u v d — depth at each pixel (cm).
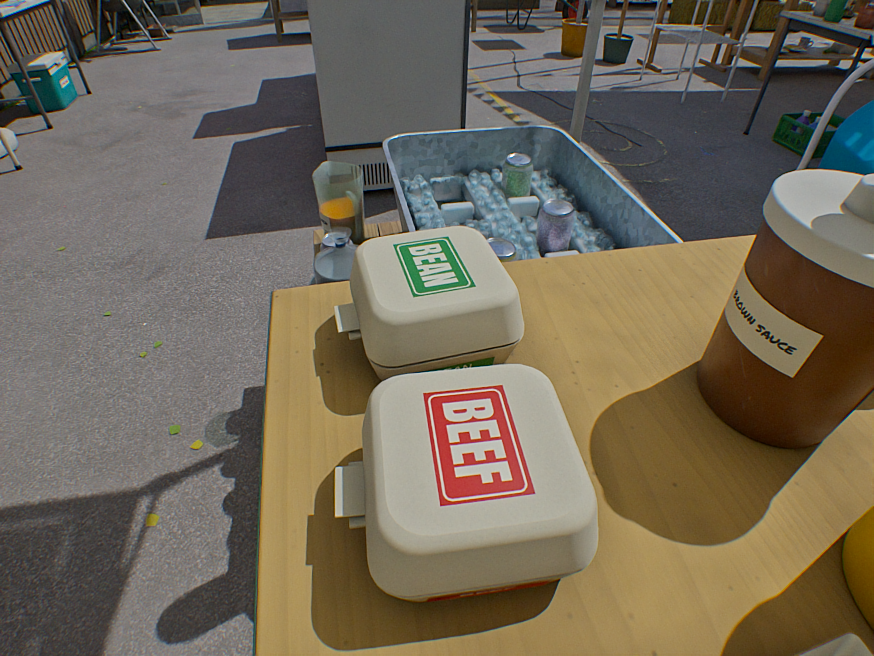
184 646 90.8
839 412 32.0
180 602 96.9
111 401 136.6
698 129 303.0
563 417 28.7
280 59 430.2
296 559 29.7
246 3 698.2
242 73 396.7
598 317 46.9
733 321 34.4
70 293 174.4
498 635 26.6
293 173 248.0
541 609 27.6
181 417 132.9
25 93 323.5
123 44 504.2
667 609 27.4
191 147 276.8
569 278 51.6
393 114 203.2
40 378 142.8
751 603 27.5
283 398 39.4
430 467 26.0
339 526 31.4
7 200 231.5
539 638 26.4
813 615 26.8
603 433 36.9
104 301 170.8
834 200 28.9
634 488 33.4
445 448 26.9
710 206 225.3
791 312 29.3
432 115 206.8
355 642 26.2
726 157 270.1
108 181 245.0
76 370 145.5
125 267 186.6
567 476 25.6
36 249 197.1
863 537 27.4
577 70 403.0
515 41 483.5
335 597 28.1
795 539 30.3
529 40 489.8
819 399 31.2
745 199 231.6
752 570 28.9
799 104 352.6
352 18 175.8
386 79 193.1
